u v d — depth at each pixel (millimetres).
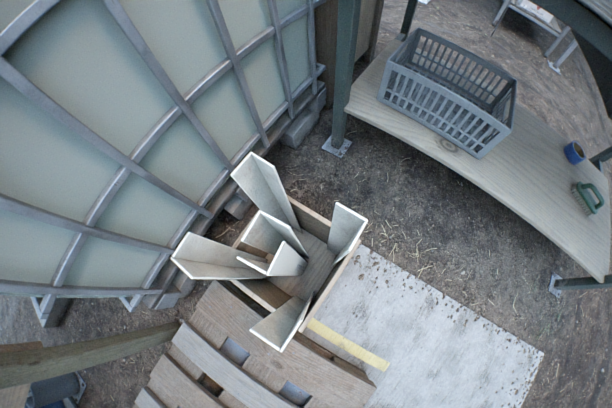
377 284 723
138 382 614
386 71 552
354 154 908
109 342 378
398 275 728
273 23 385
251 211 846
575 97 1039
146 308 727
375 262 746
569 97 1036
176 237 505
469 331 630
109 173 283
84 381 591
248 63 427
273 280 735
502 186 552
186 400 485
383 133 938
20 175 151
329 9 533
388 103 652
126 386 602
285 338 276
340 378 506
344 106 665
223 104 440
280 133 696
